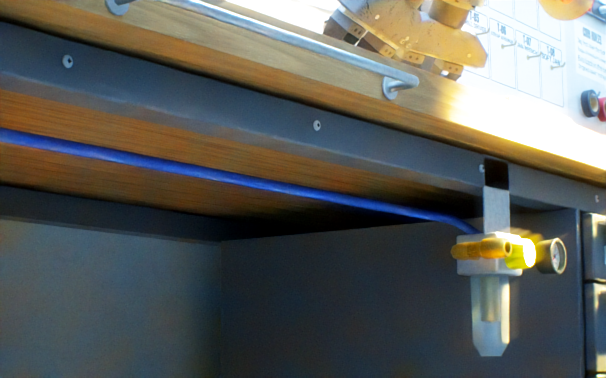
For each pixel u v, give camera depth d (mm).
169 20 967
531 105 1829
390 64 1211
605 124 3036
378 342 1753
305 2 2321
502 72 2634
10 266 1771
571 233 1592
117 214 1823
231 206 1911
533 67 2752
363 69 1173
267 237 1896
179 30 975
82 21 923
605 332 1594
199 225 1961
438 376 1688
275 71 1078
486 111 1354
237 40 1030
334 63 1137
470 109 1327
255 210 1957
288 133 1155
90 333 1880
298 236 1859
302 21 2313
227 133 1115
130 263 1961
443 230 1709
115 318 1924
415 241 1734
